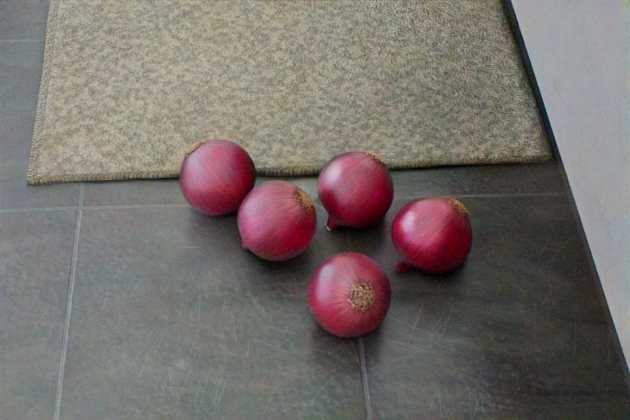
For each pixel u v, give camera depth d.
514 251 1.003
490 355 0.922
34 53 1.182
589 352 0.927
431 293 0.966
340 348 0.922
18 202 1.029
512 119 1.120
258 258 0.989
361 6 1.247
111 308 0.945
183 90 1.137
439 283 0.975
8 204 1.027
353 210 0.971
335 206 0.975
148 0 1.244
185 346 0.919
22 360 0.905
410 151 1.083
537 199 1.050
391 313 0.950
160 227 1.012
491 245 1.008
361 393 0.892
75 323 0.933
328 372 0.905
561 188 1.062
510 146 1.092
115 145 1.077
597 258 0.764
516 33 1.230
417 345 0.927
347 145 1.087
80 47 1.182
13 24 1.216
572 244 1.011
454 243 0.933
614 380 0.908
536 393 0.896
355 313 0.882
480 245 1.007
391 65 1.175
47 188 1.042
